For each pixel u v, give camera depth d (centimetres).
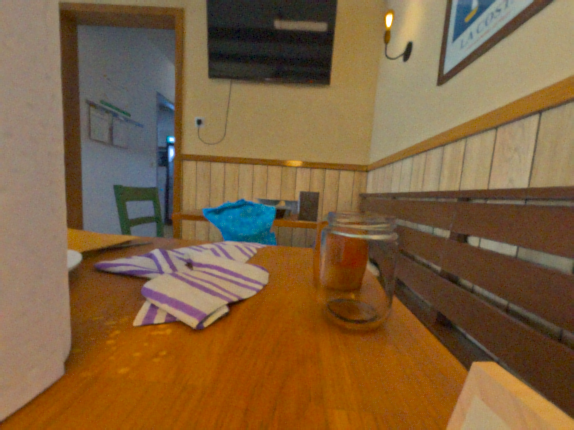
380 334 19.8
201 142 192.6
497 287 56.3
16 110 10.5
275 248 48.8
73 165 205.9
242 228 101.1
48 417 11.1
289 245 199.4
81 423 10.9
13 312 10.9
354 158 190.4
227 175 194.8
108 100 239.5
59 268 13.7
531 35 59.1
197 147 193.1
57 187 13.3
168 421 11.3
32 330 11.8
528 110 56.7
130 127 272.3
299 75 176.3
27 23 10.8
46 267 12.4
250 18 168.5
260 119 189.3
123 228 119.6
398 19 148.2
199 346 16.8
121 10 182.7
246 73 177.3
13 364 11.0
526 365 46.4
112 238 40.9
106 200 245.4
